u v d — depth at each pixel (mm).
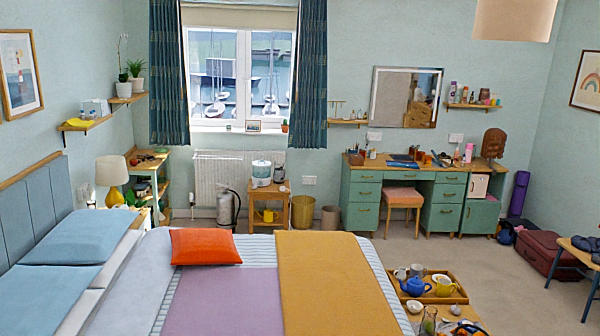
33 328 1579
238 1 3801
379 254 3857
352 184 3908
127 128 3943
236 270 2381
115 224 2396
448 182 3960
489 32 1733
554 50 4111
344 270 2390
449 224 4100
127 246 2498
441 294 2472
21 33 2212
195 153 4116
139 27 3821
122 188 3675
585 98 3678
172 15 3716
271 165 4202
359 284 2265
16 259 2097
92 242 2170
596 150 3564
